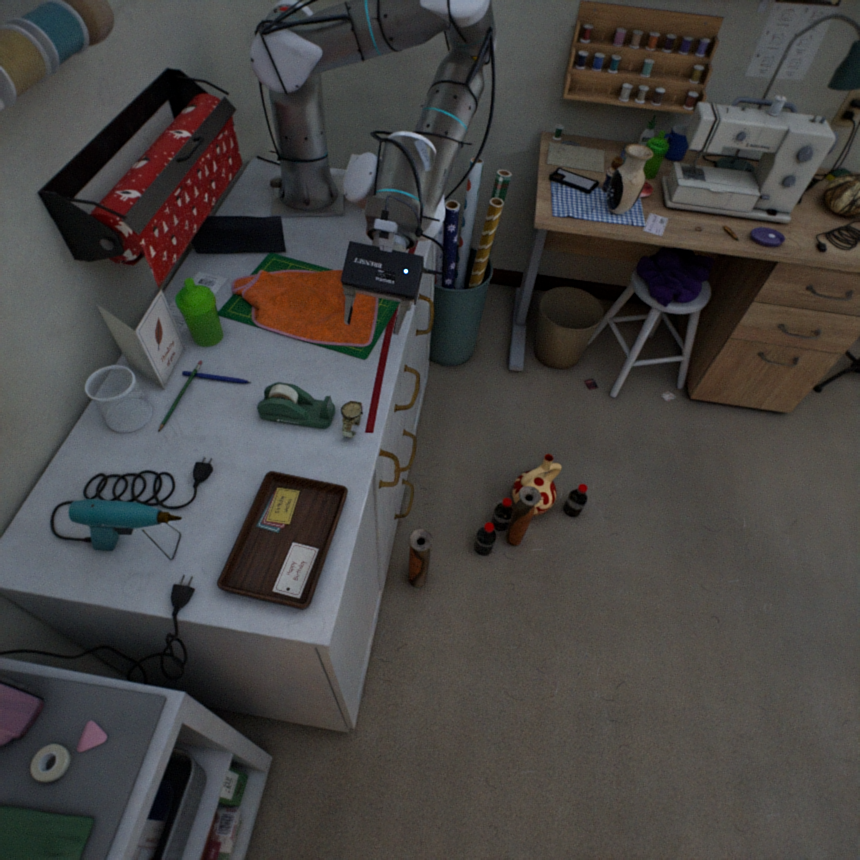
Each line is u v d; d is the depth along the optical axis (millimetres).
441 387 2347
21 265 908
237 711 1580
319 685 1131
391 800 1488
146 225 1004
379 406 1126
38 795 793
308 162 1410
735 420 2321
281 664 1036
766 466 2191
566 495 2069
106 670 1333
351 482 1020
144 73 1139
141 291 1245
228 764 1173
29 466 993
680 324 2571
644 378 2435
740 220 1855
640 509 2050
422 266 1065
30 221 913
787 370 2140
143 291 1252
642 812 1499
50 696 868
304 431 1081
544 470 1856
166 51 1199
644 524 2014
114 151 1081
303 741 1559
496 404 2308
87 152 1010
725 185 1801
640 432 2259
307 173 1431
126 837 780
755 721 1646
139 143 1158
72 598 872
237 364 1174
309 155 1398
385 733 1581
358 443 1071
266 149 1791
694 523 2026
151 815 1047
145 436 1056
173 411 1094
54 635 1127
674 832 1476
